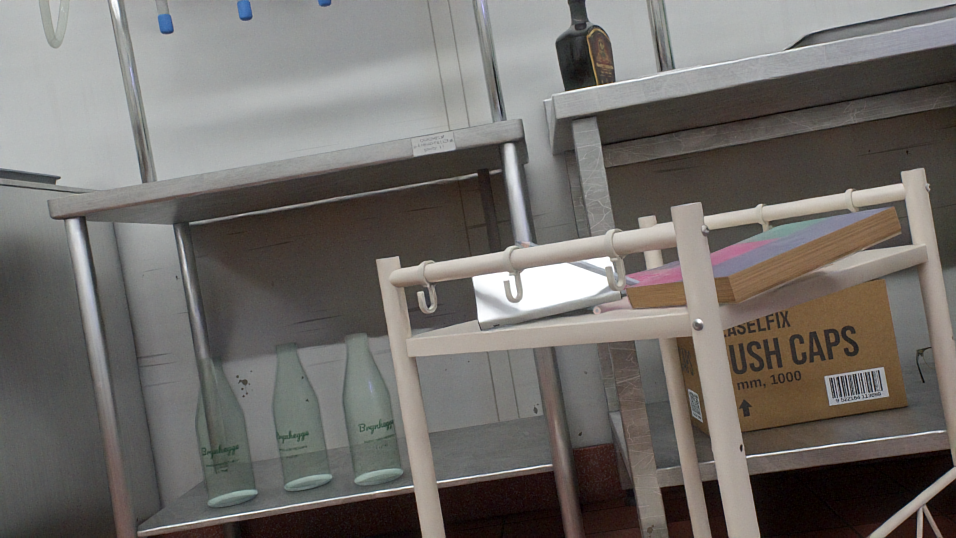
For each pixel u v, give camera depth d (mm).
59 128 2247
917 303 2131
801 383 1710
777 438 1629
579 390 2181
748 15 2143
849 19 2130
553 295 997
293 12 2208
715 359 820
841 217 977
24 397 1757
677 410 1463
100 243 2143
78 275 1681
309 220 2214
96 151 2242
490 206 2070
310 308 2217
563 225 2177
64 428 1872
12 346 1746
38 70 2247
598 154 1551
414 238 2199
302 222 2215
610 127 1774
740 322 865
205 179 1650
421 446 1074
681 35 2153
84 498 1904
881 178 2131
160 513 1808
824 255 894
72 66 2242
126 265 2242
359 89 2201
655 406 2077
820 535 1741
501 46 2179
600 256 889
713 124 2076
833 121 2062
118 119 2238
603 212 1552
